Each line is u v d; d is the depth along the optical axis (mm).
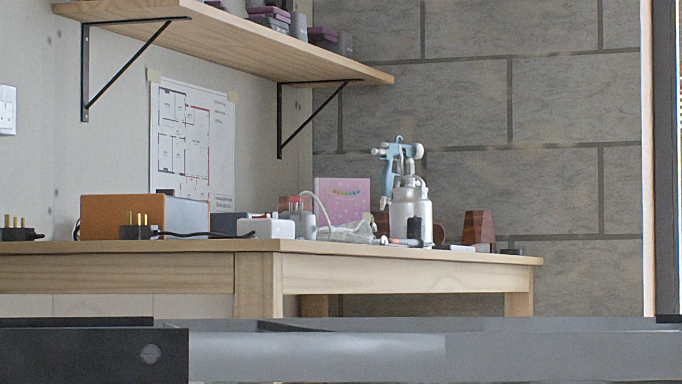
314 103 4208
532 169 3998
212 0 3646
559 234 3967
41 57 2948
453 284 3271
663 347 1047
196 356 1033
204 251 2430
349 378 1026
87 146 3099
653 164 4054
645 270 3914
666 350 1047
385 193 3627
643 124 3931
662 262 4028
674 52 4045
